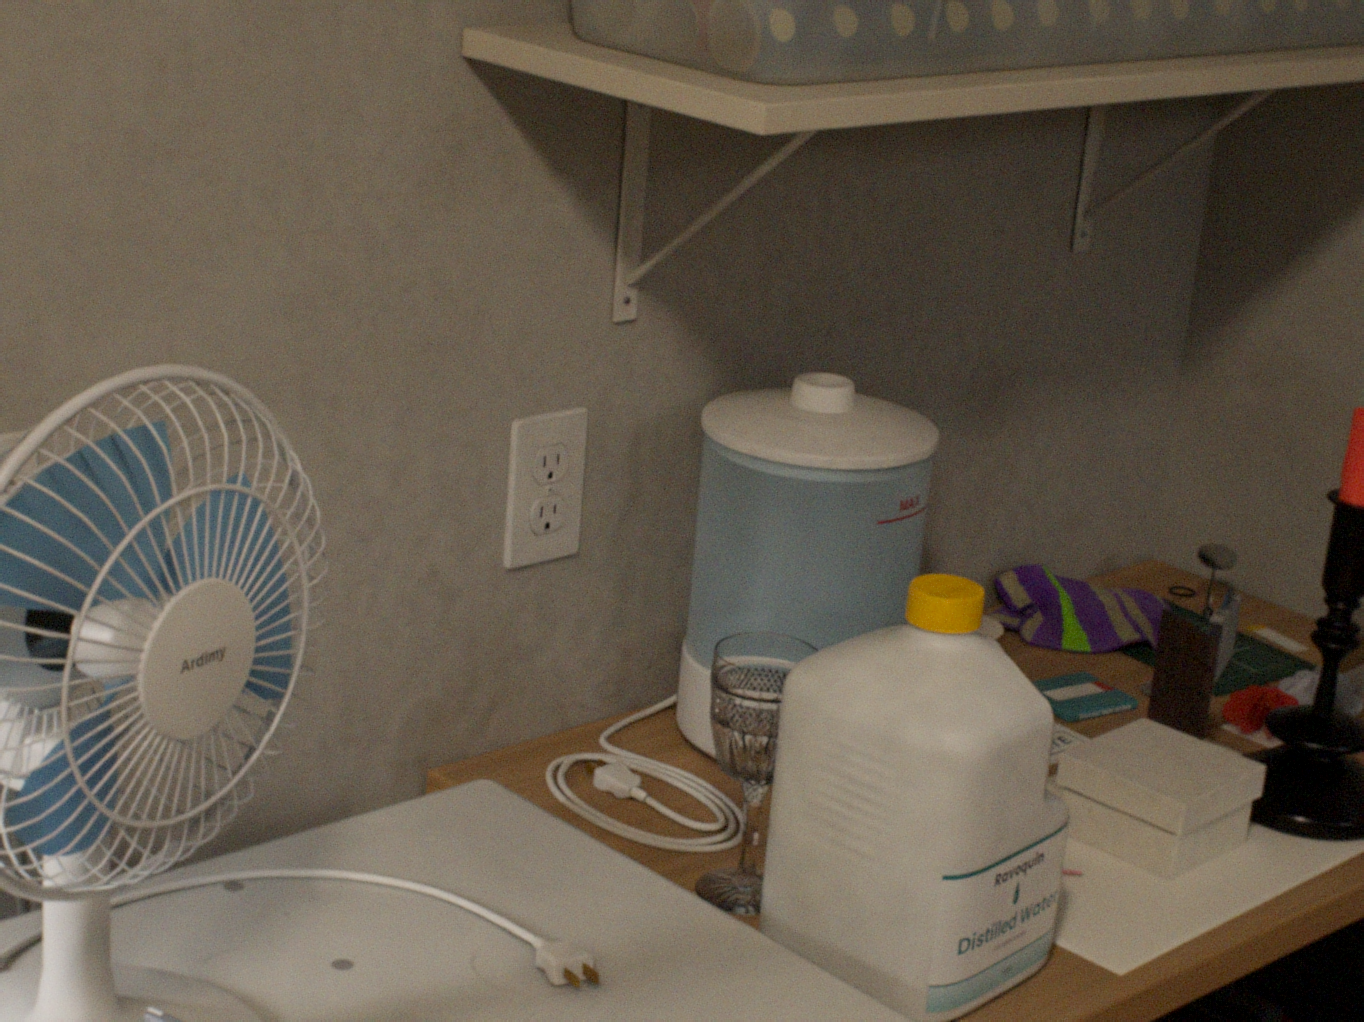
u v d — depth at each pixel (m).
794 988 1.492
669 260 1.879
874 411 1.863
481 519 1.826
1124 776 1.790
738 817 1.813
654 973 1.496
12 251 1.504
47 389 1.548
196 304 1.604
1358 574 1.843
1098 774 1.800
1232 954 1.699
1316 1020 2.309
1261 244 2.292
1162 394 2.372
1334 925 1.789
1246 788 1.814
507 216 1.759
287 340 1.661
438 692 1.847
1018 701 1.538
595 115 1.788
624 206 1.825
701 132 1.863
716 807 1.819
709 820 1.813
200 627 1.202
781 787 1.585
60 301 1.536
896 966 1.549
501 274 1.771
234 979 1.450
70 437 1.569
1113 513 2.374
